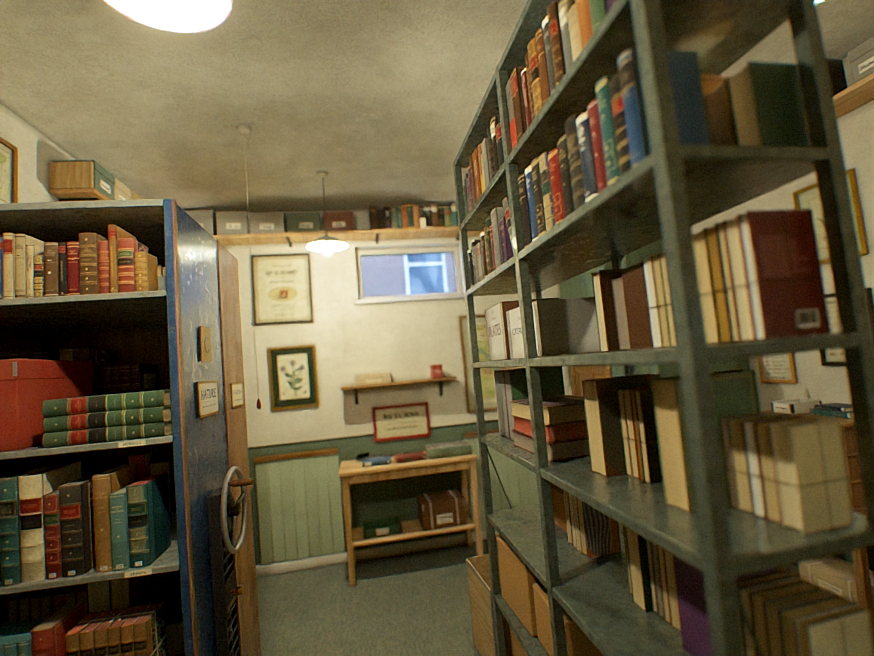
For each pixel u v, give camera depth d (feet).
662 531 2.934
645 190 3.116
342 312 13.393
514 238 5.111
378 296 14.099
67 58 6.404
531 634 5.969
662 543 2.882
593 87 3.770
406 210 13.254
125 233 5.443
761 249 2.809
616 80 3.148
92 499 5.150
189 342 5.558
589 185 3.572
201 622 5.210
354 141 9.625
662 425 3.434
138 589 5.954
